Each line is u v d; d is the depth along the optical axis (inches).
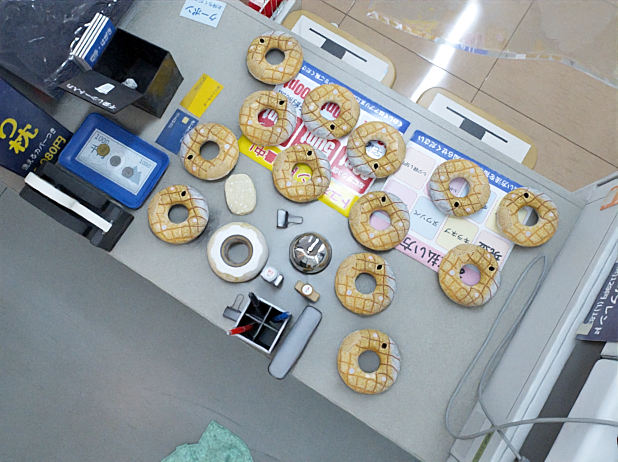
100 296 68.26
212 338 67.14
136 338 67.22
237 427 65.09
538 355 30.65
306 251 35.34
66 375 66.44
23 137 33.97
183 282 37.00
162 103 38.40
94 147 38.70
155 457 64.53
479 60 73.97
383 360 34.78
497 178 38.15
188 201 36.80
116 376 66.37
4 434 65.19
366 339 34.89
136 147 38.69
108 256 69.23
